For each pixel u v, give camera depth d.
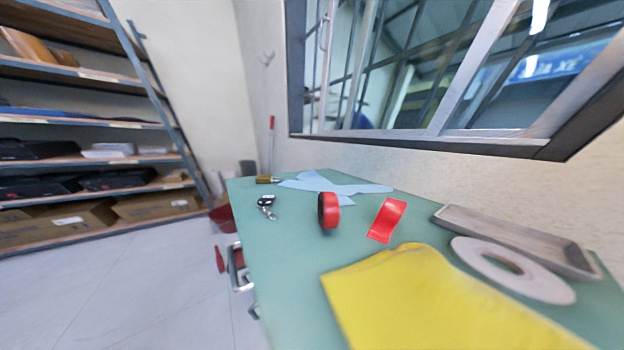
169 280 0.777
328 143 0.587
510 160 0.229
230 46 1.131
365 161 0.461
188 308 0.660
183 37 0.988
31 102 0.823
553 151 0.202
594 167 0.178
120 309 0.643
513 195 0.236
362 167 0.478
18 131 0.847
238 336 0.577
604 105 0.168
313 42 1.424
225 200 1.349
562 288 0.129
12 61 0.564
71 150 0.900
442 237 0.202
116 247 0.971
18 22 0.655
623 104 0.160
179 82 1.086
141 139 1.136
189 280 0.783
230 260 0.215
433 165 0.314
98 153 0.856
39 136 0.892
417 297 0.115
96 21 0.611
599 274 0.137
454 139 0.284
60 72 0.626
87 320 0.601
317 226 0.212
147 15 0.874
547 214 0.215
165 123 0.883
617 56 0.170
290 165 0.989
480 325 0.097
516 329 0.096
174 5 0.906
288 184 0.379
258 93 1.107
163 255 0.928
